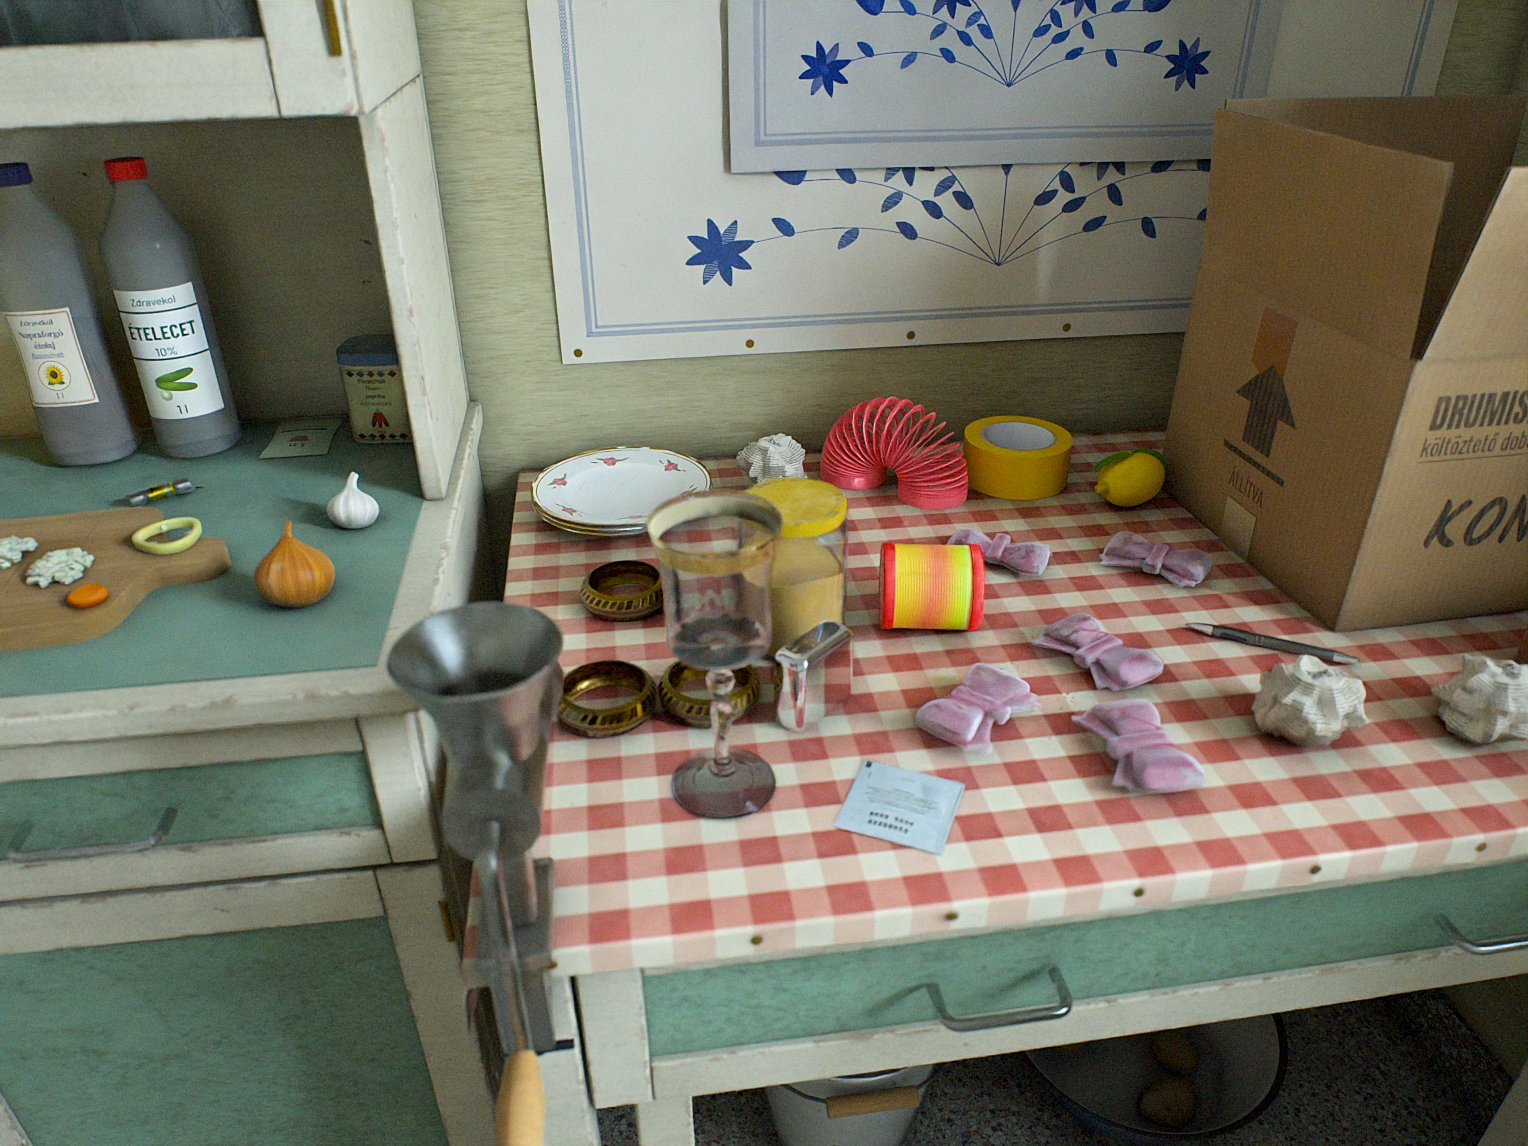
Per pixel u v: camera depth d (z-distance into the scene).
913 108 1.100
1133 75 1.114
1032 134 1.132
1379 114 1.030
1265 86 1.141
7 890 0.788
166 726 0.721
